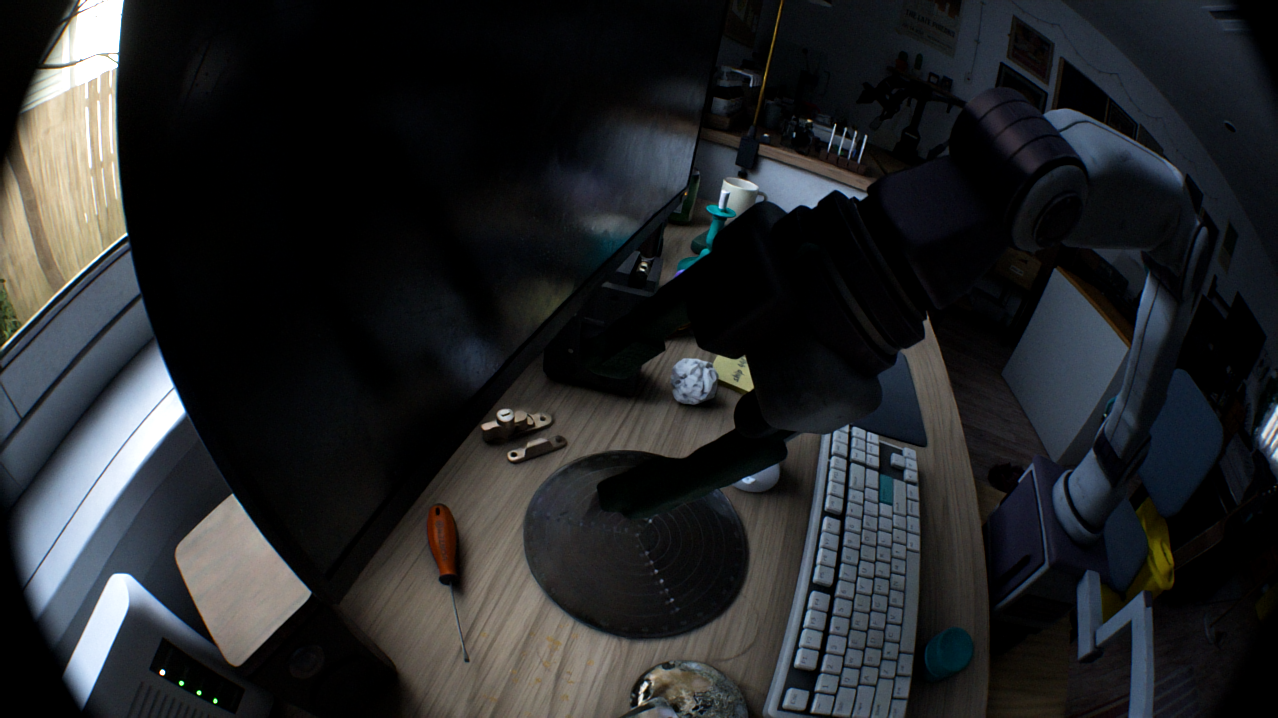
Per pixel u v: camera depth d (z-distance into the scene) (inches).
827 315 5.66
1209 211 48.72
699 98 17.57
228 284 2.77
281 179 3.04
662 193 17.29
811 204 47.84
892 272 5.37
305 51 2.54
